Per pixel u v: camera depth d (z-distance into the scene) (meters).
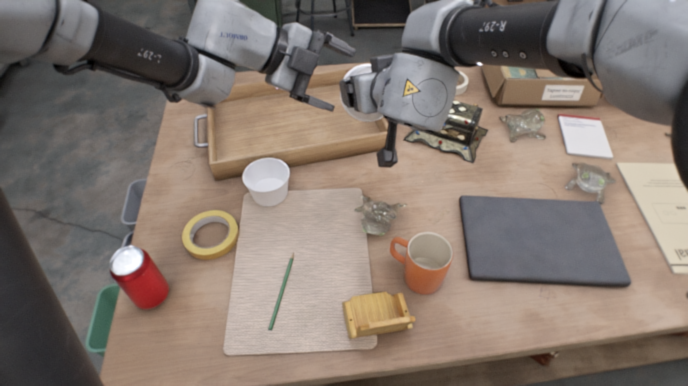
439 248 0.770
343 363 0.693
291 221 0.881
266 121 1.088
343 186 0.950
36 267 0.308
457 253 0.831
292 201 0.917
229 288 0.785
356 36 2.946
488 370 1.251
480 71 1.247
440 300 0.765
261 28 0.574
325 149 0.975
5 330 0.281
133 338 0.721
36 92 2.556
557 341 0.712
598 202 0.889
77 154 2.184
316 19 3.115
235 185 0.955
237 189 0.947
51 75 2.677
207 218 0.874
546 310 0.750
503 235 0.834
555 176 0.965
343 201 0.916
